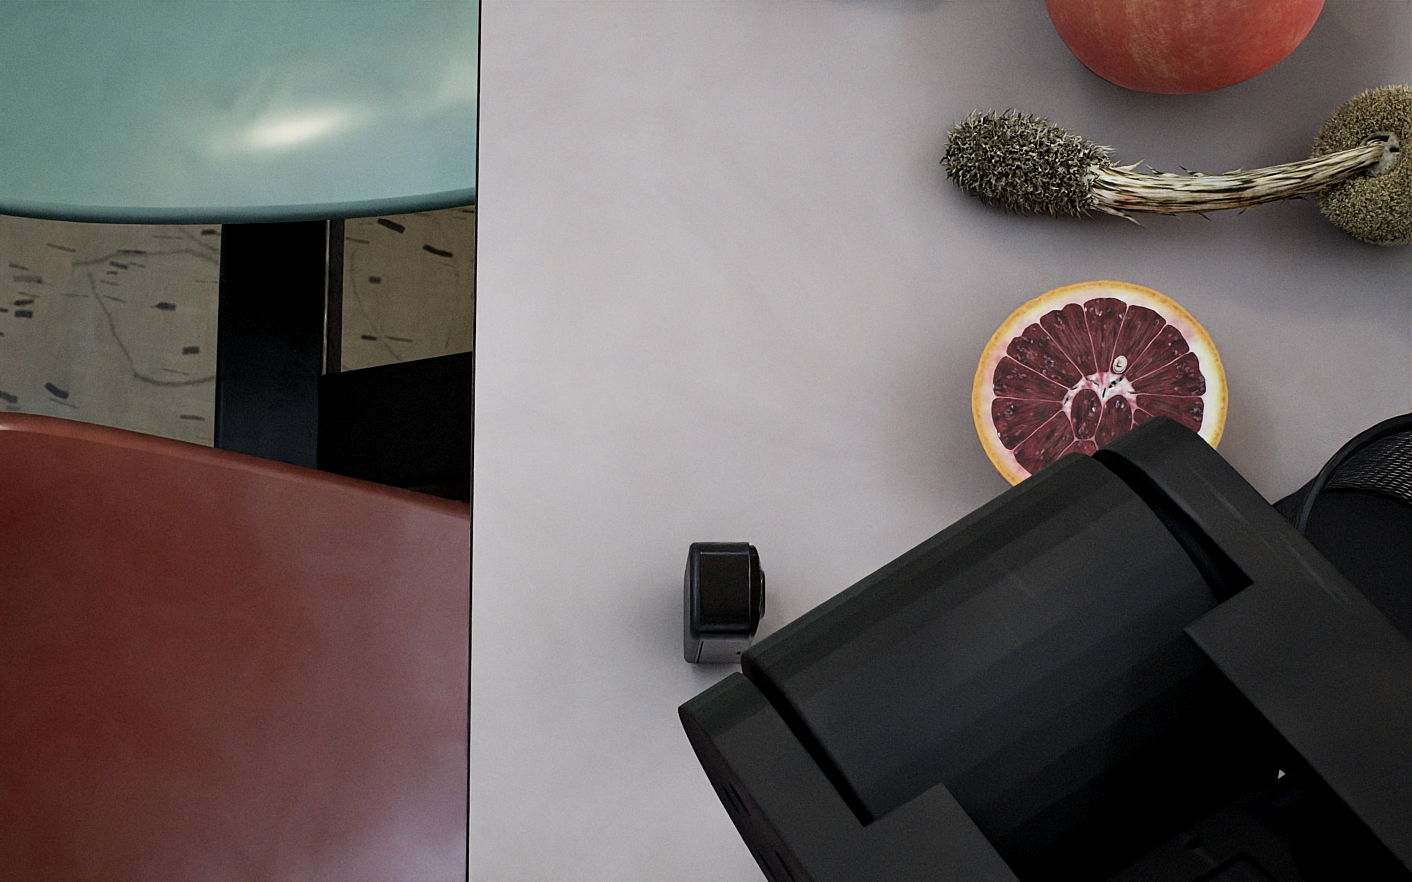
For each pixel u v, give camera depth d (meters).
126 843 1.089
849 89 0.838
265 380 1.267
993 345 0.790
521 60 0.837
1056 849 0.402
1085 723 0.399
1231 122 0.839
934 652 0.403
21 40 1.133
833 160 0.833
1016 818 0.398
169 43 1.141
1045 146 0.814
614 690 0.801
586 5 0.841
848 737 0.399
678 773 0.797
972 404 0.787
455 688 1.085
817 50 0.840
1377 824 0.364
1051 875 0.403
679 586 0.807
